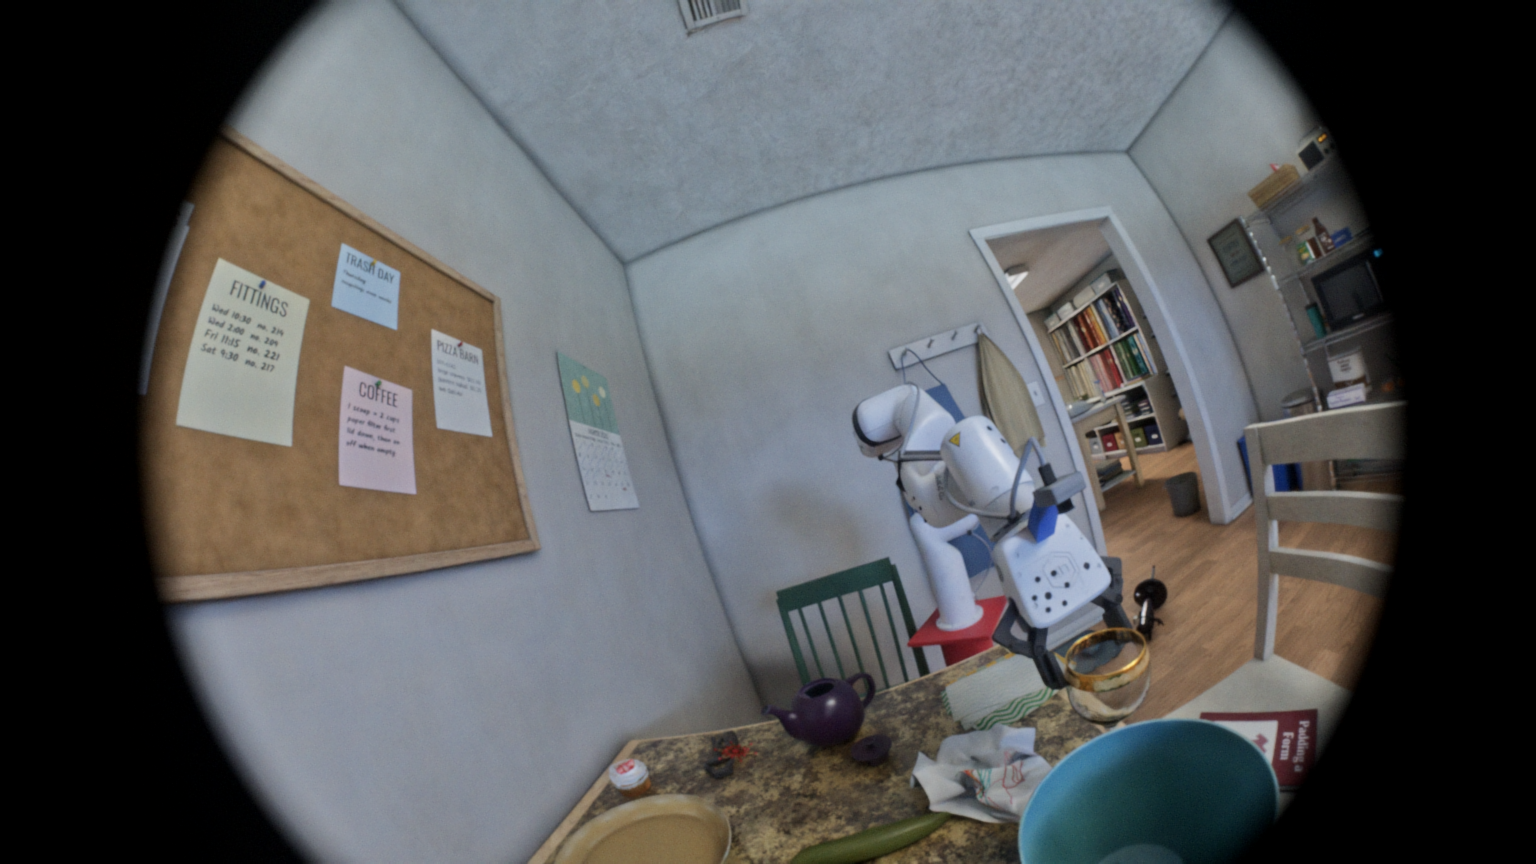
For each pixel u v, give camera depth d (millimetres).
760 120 1294
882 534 1648
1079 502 1553
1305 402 901
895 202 1827
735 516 1723
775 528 1699
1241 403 1448
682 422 1798
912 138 1564
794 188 1783
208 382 140
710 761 526
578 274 1319
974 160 1793
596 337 1343
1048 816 175
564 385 1014
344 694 219
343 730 194
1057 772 192
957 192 1801
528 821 347
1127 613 1352
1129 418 3861
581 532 880
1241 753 95
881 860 252
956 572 881
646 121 1134
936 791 296
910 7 831
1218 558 1198
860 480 1686
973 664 589
